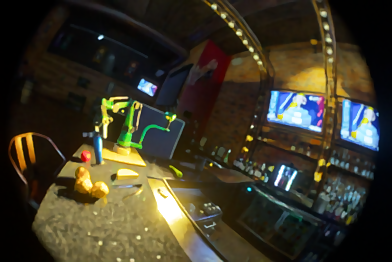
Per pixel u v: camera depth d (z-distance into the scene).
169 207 0.518
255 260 0.900
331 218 0.524
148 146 2.669
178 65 6.190
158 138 2.766
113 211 0.311
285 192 1.576
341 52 0.865
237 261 0.910
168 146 2.957
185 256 0.246
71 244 0.091
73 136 2.255
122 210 0.342
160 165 1.003
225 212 2.287
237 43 3.846
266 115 2.805
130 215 0.339
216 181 1.162
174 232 0.361
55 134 1.674
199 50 4.563
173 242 0.296
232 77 4.313
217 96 4.683
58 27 1.995
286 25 1.866
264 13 1.935
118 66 5.357
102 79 5.240
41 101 2.277
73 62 3.821
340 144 1.068
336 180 0.950
